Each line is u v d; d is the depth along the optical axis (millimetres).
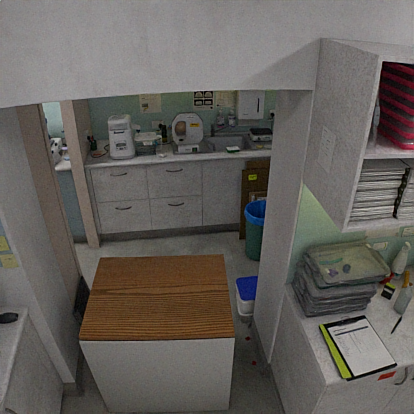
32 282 1620
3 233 1413
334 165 1185
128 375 1801
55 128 3376
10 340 1469
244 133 3646
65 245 2267
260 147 3294
